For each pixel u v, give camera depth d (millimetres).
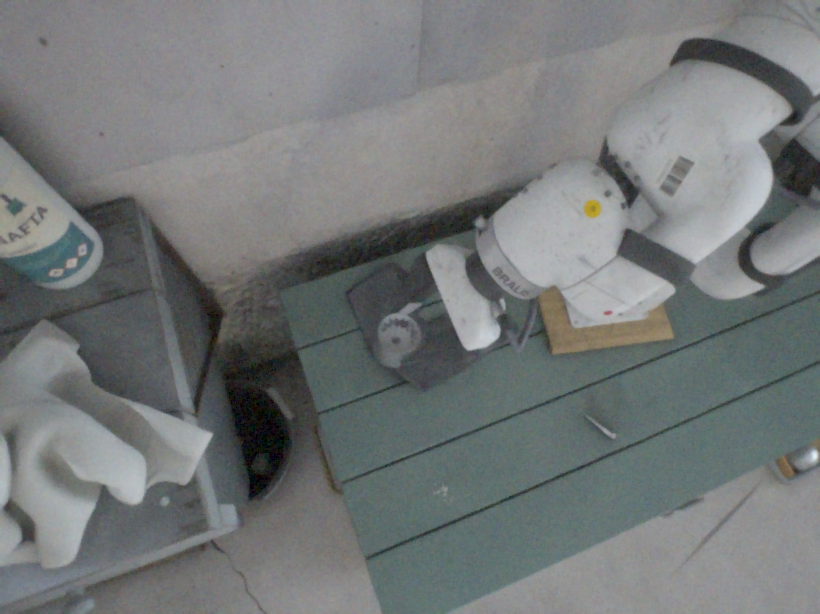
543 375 798
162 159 596
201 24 465
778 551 1239
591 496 739
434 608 676
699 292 866
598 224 371
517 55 657
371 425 756
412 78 625
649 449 767
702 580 1206
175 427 516
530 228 391
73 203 603
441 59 616
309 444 1265
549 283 420
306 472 1241
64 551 465
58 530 456
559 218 377
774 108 346
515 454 753
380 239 971
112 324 563
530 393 787
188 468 514
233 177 669
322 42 532
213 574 1151
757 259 511
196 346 738
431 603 678
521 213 395
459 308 470
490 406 776
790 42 330
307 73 560
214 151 618
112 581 1104
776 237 488
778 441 783
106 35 441
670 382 806
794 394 812
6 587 467
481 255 424
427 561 696
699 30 751
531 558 705
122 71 477
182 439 515
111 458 457
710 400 800
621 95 830
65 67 452
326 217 836
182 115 548
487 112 745
